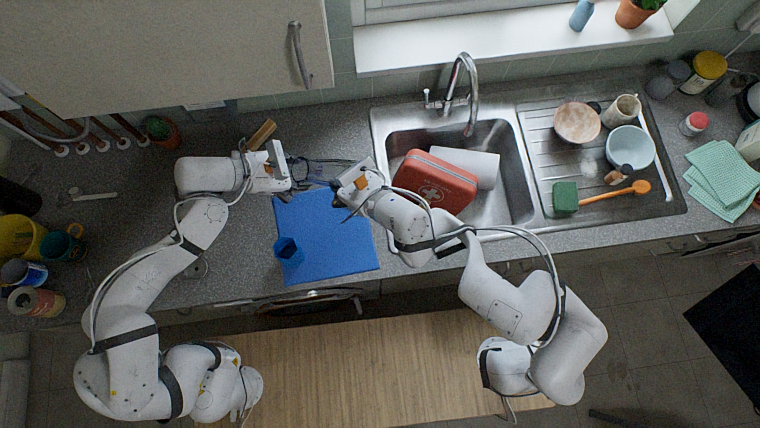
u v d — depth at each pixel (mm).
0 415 1844
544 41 1306
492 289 790
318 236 1292
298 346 1351
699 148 1390
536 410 1988
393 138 1437
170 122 1336
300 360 1338
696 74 1370
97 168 1353
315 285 1248
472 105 1068
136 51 661
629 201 1339
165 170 1353
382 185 929
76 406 1975
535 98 1441
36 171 1345
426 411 1297
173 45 661
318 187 1340
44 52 636
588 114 1379
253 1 603
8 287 1208
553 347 789
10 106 778
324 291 1507
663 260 2207
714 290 2163
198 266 1243
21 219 1256
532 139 1401
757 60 1498
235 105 1276
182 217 865
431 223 889
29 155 1364
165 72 716
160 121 1274
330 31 1118
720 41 1424
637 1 1251
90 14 584
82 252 1243
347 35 1141
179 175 859
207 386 1021
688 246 1942
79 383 804
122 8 582
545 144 1396
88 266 1259
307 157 1371
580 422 1974
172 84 748
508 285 798
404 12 1293
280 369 1330
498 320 775
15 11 562
